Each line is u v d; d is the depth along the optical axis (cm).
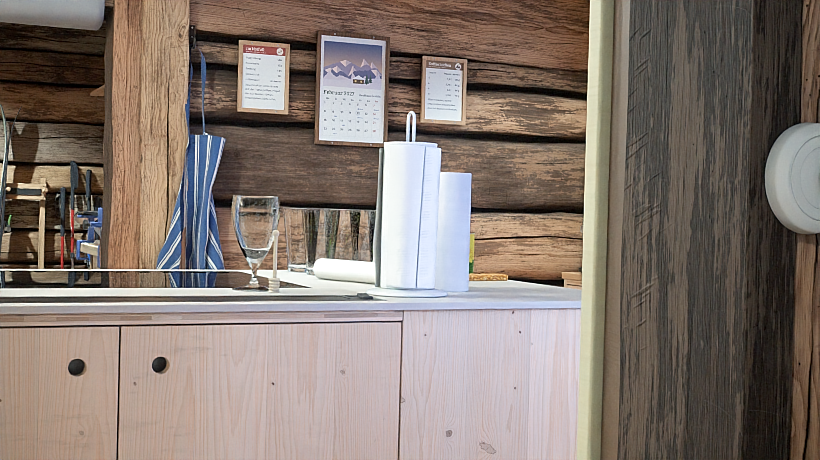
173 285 212.8
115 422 171.2
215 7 379.5
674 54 96.2
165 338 173.9
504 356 197.2
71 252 727.8
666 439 96.6
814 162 87.8
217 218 381.1
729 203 89.4
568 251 435.6
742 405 87.8
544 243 431.4
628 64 104.4
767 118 88.0
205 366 176.5
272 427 181.0
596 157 106.9
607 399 106.5
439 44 412.4
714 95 91.5
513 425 198.3
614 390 105.5
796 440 91.1
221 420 177.7
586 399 107.6
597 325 107.2
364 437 187.3
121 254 367.0
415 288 201.3
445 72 411.8
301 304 180.8
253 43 382.6
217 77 381.2
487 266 422.6
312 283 229.4
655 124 98.5
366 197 402.7
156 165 367.4
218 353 177.2
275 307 179.1
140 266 367.8
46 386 167.1
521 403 198.8
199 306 174.3
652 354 98.4
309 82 394.1
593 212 107.1
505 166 424.4
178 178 370.2
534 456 200.1
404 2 406.9
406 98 407.7
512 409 198.1
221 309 175.7
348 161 399.6
